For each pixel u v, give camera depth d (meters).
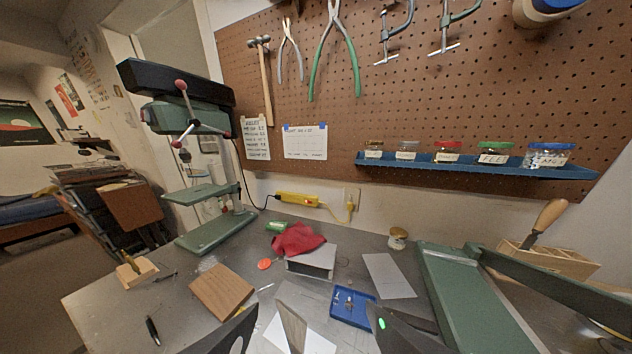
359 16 0.373
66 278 1.282
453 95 0.359
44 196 1.784
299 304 0.348
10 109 1.747
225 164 0.603
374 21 0.365
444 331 0.280
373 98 0.428
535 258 0.353
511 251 0.374
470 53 0.322
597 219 0.350
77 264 1.430
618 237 0.346
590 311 0.194
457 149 0.394
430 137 0.411
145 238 1.250
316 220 0.702
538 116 0.316
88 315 0.324
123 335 0.291
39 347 0.846
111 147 1.453
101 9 0.759
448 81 0.353
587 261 0.328
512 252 0.371
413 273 0.421
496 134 0.353
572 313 0.313
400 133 0.434
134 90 0.355
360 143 0.511
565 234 0.383
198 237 0.547
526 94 0.311
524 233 0.419
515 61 0.301
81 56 1.038
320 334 0.293
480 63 0.322
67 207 1.353
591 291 0.195
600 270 0.380
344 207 0.626
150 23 0.872
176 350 0.270
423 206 0.504
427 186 0.457
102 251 1.599
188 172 1.709
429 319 0.313
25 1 0.844
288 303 0.350
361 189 0.572
